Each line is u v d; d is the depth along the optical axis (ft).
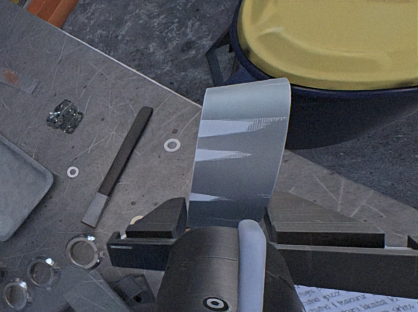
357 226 0.465
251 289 0.257
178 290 0.405
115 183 1.220
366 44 1.624
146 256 0.645
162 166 1.144
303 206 0.596
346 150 2.891
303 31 1.767
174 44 3.904
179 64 3.832
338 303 0.845
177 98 1.140
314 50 1.700
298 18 1.789
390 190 2.725
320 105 2.022
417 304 0.778
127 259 0.680
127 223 1.199
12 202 1.566
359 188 0.847
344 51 1.648
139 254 0.654
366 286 0.450
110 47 4.436
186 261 0.462
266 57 1.861
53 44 1.528
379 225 0.822
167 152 1.139
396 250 0.423
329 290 0.856
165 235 0.631
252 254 0.243
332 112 2.079
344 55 1.633
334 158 2.929
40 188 1.470
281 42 1.793
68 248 1.290
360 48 1.633
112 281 1.208
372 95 1.684
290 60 1.786
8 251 1.549
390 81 1.588
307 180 0.904
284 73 1.820
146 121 1.167
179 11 3.914
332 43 1.693
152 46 4.063
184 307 0.366
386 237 0.813
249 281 0.254
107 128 1.298
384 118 2.184
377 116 2.116
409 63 1.547
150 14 4.136
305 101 2.006
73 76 1.433
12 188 1.577
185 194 1.085
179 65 3.830
